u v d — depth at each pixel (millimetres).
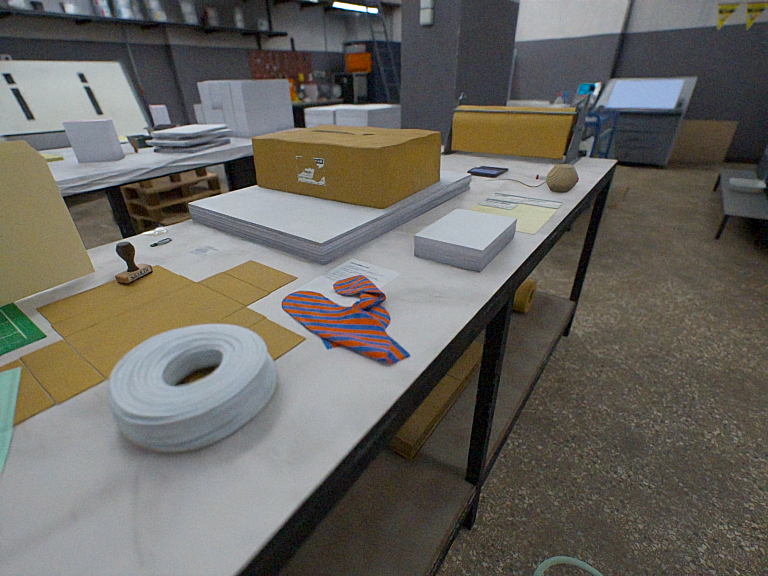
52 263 707
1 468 385
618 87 5481
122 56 4942
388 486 1075
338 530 975
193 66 5540
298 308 633
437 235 782
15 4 3810
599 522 1190
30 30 4233
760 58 4899
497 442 1194
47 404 459
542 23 6083
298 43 6968
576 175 1167
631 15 5439
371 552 929
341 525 986
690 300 2297
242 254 839
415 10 2322
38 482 373
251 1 6076
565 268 2705
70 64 4350
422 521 990
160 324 603
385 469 1121
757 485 1286
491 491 1283
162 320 613
